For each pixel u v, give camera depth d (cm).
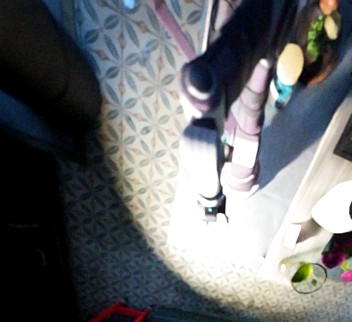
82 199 112.2
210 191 20.9
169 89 89.7
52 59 65.4
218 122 15.9
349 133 39.8
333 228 41.9
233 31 13.5
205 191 20.9
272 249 57.2
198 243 68.2
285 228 53.8
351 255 98.0
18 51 57.6
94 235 125.0
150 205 118.3
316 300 184.8
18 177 85.3
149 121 95.5
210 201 23.0
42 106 75.5
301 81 46.0
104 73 84.5
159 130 98.0
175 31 32.1
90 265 137.0
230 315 183.5
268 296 174.5
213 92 13.8
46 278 115.8
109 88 87.4
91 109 87.6
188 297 164.6
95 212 117.1
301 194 48.8
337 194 36.9
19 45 56.9
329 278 135.6
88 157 101.1
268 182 59.1
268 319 193.1
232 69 14.3
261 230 68.0
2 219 84.3
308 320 201.2
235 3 38.3
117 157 102.5
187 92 13.6
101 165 103.7
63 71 70.0
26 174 88.1
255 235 68.9
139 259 138.6
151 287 154.1
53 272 120.3
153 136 99.1
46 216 104.0
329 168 46.0
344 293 183.6
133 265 140.9
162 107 93.1
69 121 88.1
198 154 15.5
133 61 83.5
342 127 41.5
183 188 57.3
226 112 16.5
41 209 100.1
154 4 29.9
